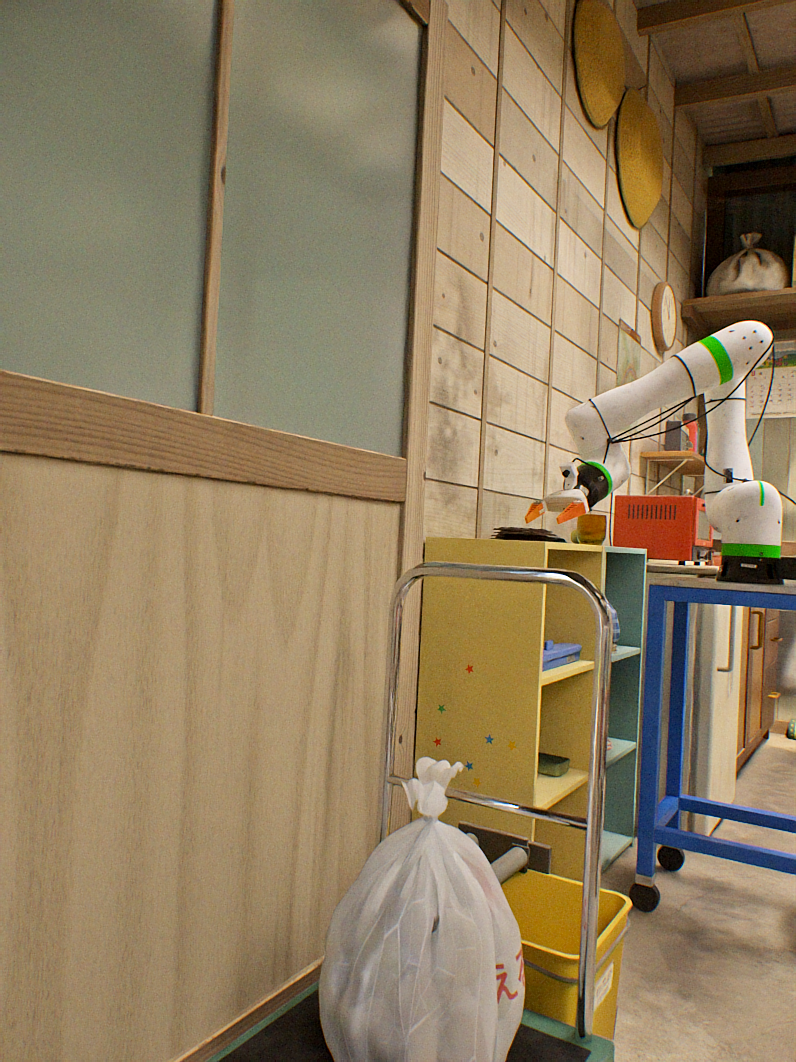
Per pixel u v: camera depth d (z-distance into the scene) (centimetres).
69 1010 101.6
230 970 126.6
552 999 123.9
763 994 160.5
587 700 204.6
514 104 221.1
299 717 139.2
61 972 100.5
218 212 117.7
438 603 183.9
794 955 177.0
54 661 98.1
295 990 139.0
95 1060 105.3
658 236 352.4
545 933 151.4
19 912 95.3
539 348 242.1
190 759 117.8
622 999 156.2
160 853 113.5
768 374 411.7
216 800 122.6
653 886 194.7
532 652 171.3
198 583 117.9
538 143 236.2
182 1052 118.0
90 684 102.6
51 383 95.3
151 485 109.9
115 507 105.0
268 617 131.4
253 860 130.3
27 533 94.5
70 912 101.3
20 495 93.6
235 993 127.7
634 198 306.0
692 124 399.2
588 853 115.6
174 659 114.5
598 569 204.4
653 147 313.1
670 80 360.6
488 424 214.3
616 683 241.9
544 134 239.8
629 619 240.6
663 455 332.6
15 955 95.0
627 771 239.2
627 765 239.3
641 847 194.9
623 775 239.8
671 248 372.4
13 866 94.4
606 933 130.2
